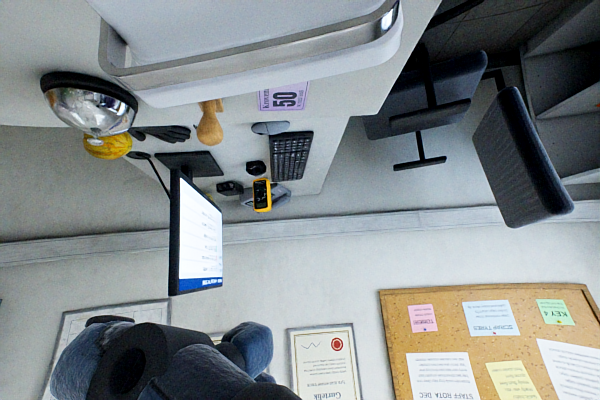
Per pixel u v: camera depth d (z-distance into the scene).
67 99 0.363
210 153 1.022
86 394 0.068
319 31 0.148
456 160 1.773
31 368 1.497
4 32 0.328
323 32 0.147
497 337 1.562
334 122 0.887
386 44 0.168
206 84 0.186
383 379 1.514
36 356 1.506
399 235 1.668
